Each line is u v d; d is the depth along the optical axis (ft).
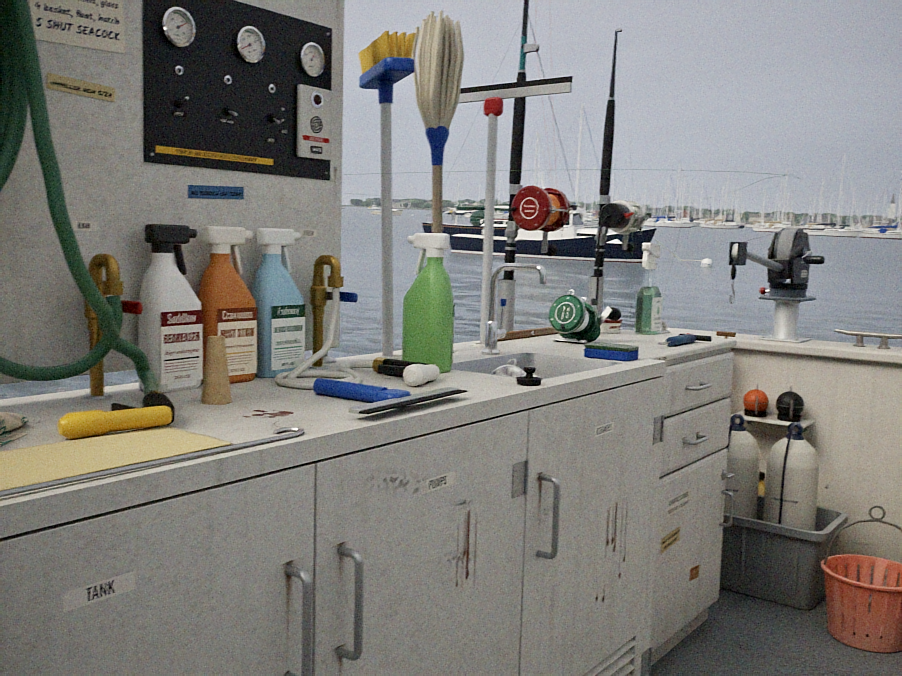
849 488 10.414
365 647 4.115
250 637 3.547
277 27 5.354
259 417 4.124
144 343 4.662
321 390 4.709
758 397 10.608
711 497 8.351
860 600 8.216
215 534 3.364
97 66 4.475
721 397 8.387
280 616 3.669
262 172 5.356
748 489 9.802
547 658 5.506
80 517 2.914
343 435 3.877
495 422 4.820
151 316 4.623
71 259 3.818
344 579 3.961
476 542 4.772
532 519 5.219
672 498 7.594
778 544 9.256
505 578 5.036
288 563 3.674
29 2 4.178
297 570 3.629
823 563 8.664
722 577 9.674
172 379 4.709
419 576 4.397
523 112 8.296
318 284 5.648
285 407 4.383
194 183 4.993
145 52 4.667
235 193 5.222
